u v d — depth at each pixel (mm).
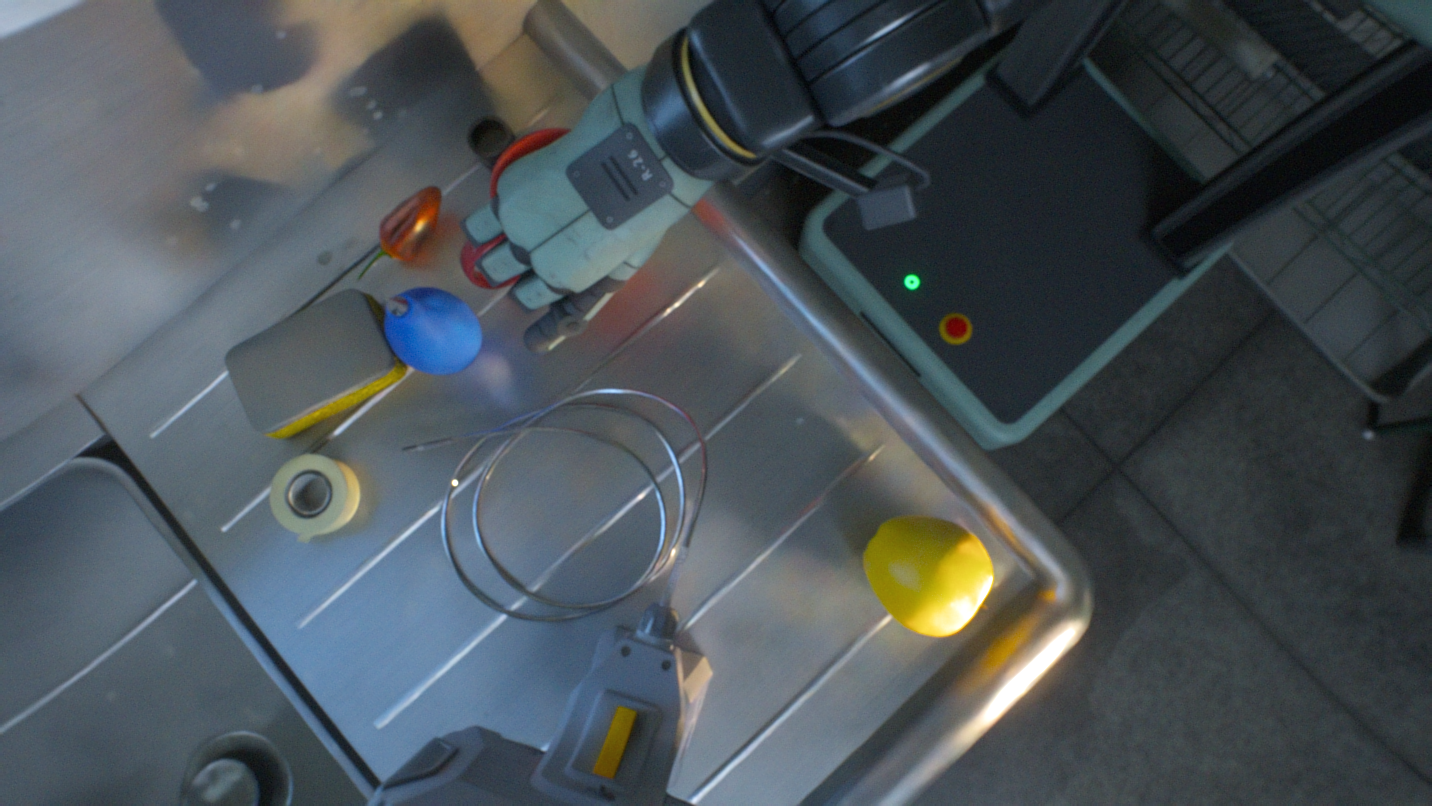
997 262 1271
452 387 595
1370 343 1522
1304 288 1540
